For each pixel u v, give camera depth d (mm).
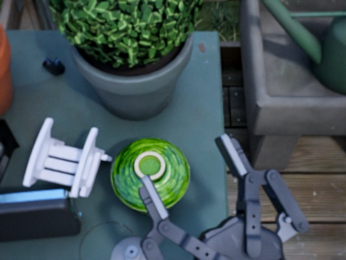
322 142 1496
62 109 683
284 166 1425
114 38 476
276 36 1307
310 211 1392
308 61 1269
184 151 654
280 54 1279
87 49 551
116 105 628
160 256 400
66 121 674
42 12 1315
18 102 687
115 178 557
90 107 685
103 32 476
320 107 1085
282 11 1079
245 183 420
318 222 1388
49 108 683
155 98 615
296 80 1241
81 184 563
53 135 663
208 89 701
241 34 1307
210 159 649
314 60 1195
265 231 418
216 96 696
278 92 1223
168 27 482
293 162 1463
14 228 559
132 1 461
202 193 626
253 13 1200
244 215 441
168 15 475
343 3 1320
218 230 412
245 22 1239
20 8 1306
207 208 617
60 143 634
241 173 422
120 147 656
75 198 621
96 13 461
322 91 1226
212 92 699
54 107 684
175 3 473
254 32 1172
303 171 1452
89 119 676
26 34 745
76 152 600
